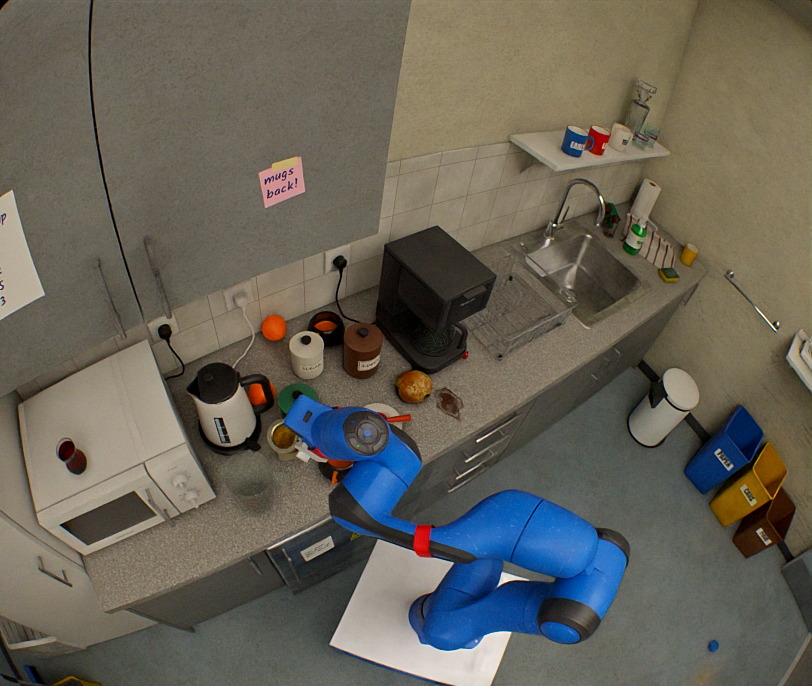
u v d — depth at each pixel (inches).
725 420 91.48
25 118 13.44
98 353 42.61
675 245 85.79
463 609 31.55
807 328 64.63
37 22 8.99
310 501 45.24
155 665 54.36
